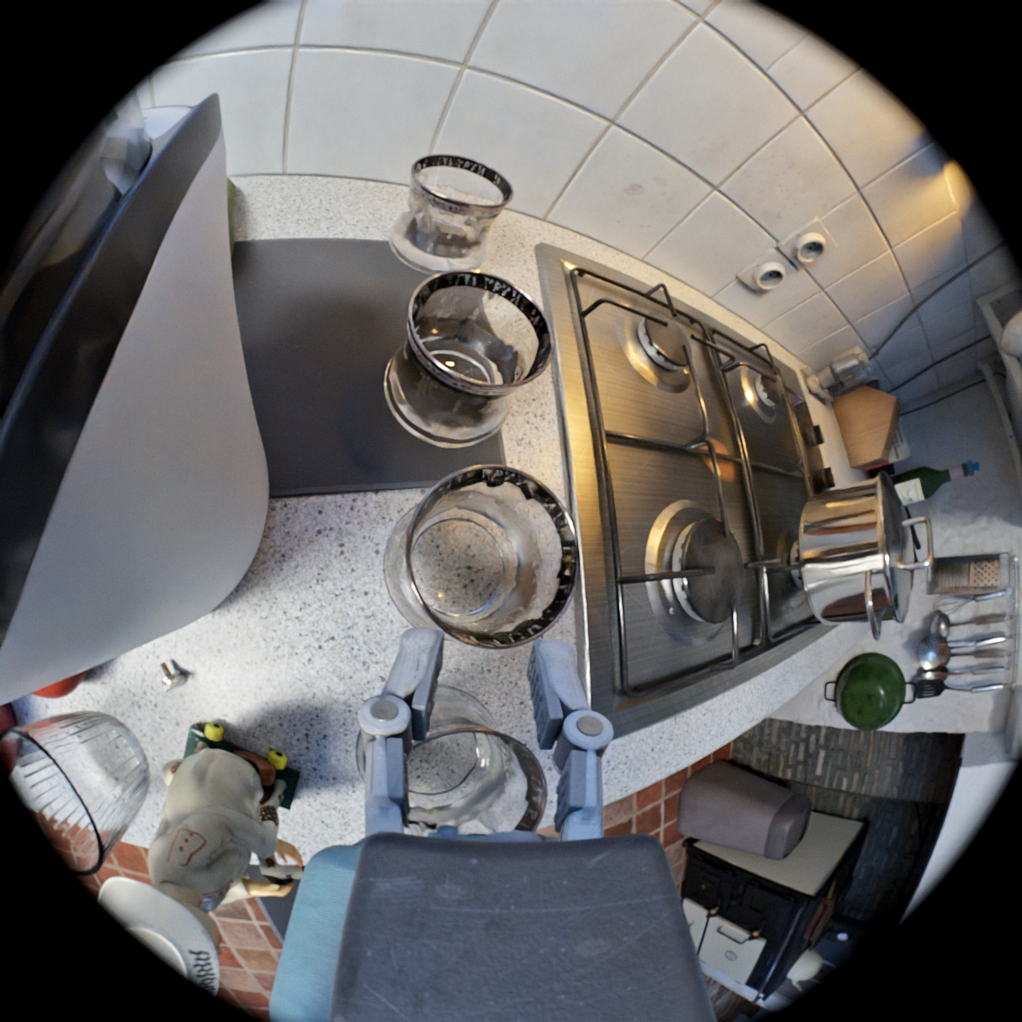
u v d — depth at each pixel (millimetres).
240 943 475
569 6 105
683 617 302
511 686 240
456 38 137
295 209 244
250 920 546
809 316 483
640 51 142
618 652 275
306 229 245
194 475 75
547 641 114
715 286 458
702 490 355
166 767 107
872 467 669
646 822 1217
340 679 198
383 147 245
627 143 251
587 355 317
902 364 546
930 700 566
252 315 213
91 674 124
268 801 134
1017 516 369
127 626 61
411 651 101
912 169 134
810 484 475
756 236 346
